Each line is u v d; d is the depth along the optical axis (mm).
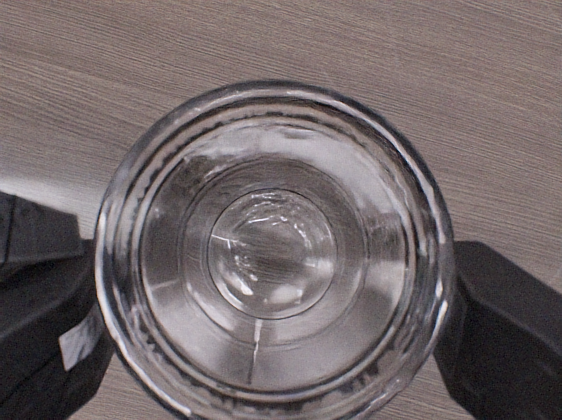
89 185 306
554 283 316
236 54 316
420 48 322
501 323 83
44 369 85
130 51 313
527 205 318
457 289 94
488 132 320
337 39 320
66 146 307
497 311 83
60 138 307
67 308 86
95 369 96
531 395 80
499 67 324
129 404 299
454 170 318
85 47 312
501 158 320
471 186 318
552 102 324
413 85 320
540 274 316
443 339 101
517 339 81
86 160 307
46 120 308
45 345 84
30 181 305
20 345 80
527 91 323
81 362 92
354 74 319
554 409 76
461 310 91
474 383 91
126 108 310
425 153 318
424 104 320
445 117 320
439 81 321
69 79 310
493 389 88
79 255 98
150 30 314
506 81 323
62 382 89
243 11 318
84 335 91
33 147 306
